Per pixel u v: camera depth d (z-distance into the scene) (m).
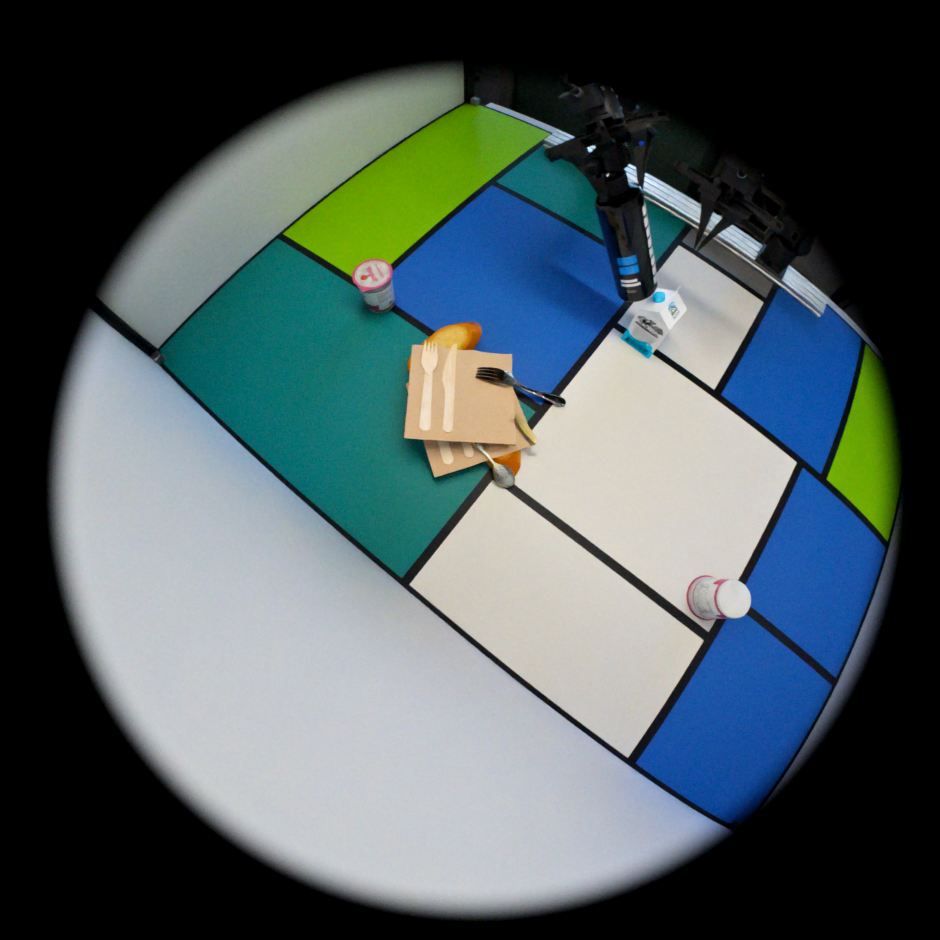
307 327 0.654
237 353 0.642
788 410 0.622
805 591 0.547
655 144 1.390
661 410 0.618
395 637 0.291
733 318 0.666
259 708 0.108
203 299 0.667
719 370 0.638
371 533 0.568
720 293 0.680
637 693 0.515
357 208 0.725
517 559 0.560
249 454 0.577
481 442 0.554
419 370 0.579
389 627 0.304
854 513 0.577
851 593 0.545
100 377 0.262
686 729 0.502
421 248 0.696
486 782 0.170
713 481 0.590
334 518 0.573
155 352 0.625
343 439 0.603
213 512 0.230
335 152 0.677
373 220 0.716
